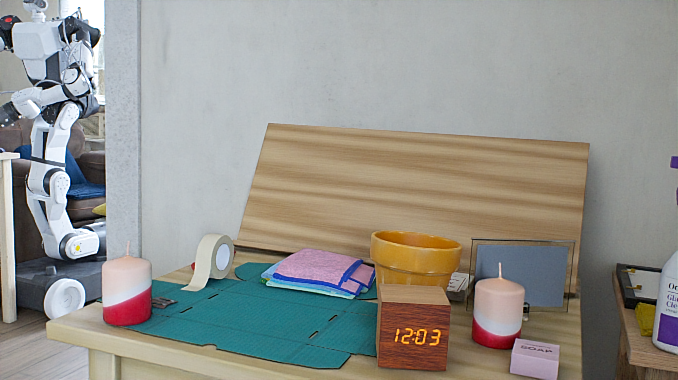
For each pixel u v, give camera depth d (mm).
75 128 4277
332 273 1117
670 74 1207
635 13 1216
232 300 1032
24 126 3926
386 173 1345
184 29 1590
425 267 901
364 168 1366
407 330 790
